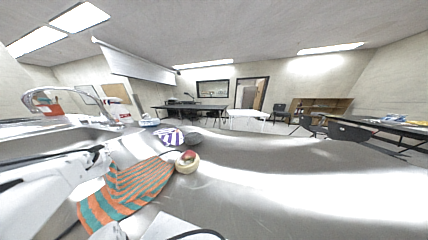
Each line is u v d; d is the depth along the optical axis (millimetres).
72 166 66
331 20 1241
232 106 3394
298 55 2260
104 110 568
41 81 2942
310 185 205
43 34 1503
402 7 1064
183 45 1819
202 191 193
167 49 1966
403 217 150
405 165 265
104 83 2599
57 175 55
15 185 51
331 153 323
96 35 1524
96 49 1958
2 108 1095
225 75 2997
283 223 143
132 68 2057
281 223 143
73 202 173
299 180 218
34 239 128
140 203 167
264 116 1702
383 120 1023
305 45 1830
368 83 2006
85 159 82
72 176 63
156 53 2140
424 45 1432
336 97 2447
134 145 382
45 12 1114
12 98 1138
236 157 303
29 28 1367
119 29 1392
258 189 197
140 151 339
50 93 3101
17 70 1148
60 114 1076
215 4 1025
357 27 1366
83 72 2652
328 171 244
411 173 237
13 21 1243
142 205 164
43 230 136
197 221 146
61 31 1431
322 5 1039
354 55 2049
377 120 1246
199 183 211
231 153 325
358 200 175
